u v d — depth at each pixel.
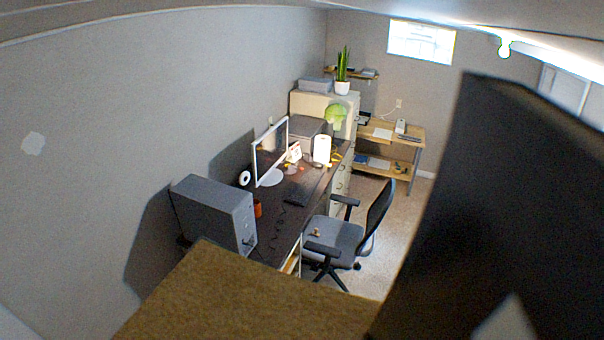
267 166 1.905
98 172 0.971
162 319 0.273
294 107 2.729
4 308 0.538
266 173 1.906
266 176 1.916
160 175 1.357
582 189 0.050
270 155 1.912
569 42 0.403
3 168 0.558
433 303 0.138
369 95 3.576
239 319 0.289
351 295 0.325
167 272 1.519
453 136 0.139
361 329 0.281
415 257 0.180
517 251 0.077
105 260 1.049
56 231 0.787
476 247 0.106
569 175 0.056
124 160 1.104
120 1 0.403
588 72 0.823
